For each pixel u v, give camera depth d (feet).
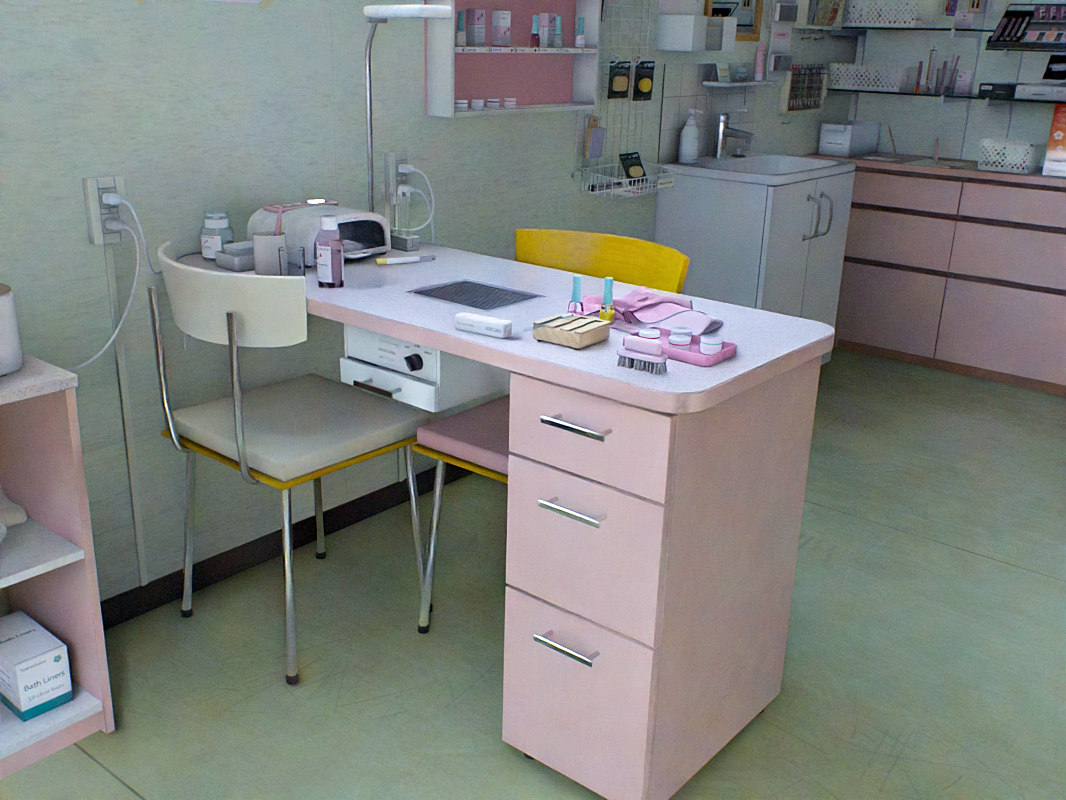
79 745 6.036
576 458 5.095
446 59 8.074
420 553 7.334
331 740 6.133
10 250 6.109
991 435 11.219
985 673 6.991
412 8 6.169
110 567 7.107
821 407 11.906
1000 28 12.502
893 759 6.128
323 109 7.585
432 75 8.203
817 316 11.878
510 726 5.881
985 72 13.215
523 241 7.201
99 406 6.768
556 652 5.506
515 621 5.649
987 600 7.903
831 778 5.953
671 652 5.220
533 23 8.788
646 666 5.132
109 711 6.110
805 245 11.202
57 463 5.696
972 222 12.783
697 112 11.416
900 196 13.107
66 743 6.017
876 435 11.116
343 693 6.563
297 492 8.244
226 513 7.755
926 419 11.632
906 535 8.893
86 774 5.809
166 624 7.253
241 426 6.113
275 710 6.384
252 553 8.002
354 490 8.726
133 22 6.359
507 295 6.238
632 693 5.233
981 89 12.590
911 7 12.625
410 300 6.047
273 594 7.669
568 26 9.415
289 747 6.064
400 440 6.858
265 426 6.708
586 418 4.995
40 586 6.228
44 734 5.830
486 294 6.246
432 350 5.576
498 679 6.750
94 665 6.016
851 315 13.880
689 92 11.202
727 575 5.524
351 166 7.905
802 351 5.398
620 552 5.061
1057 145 12.123
